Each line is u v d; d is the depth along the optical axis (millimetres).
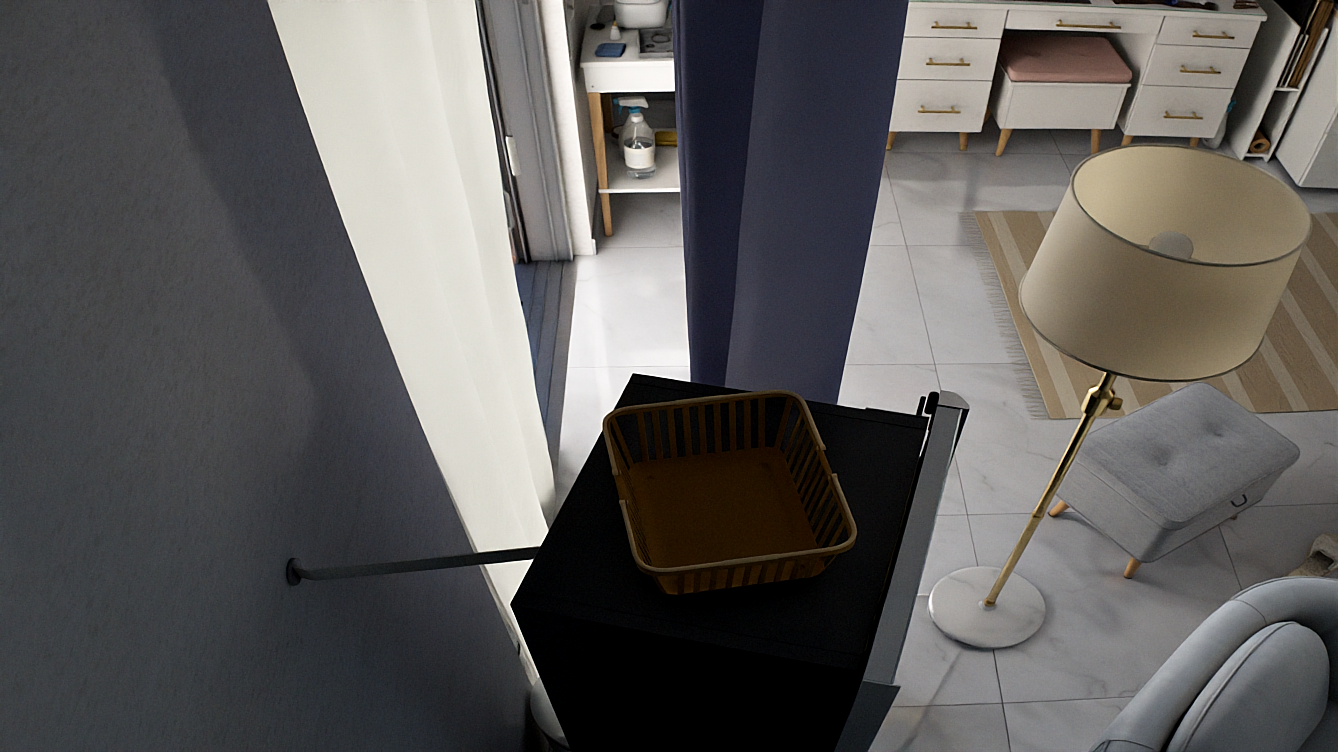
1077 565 2679
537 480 2649
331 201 992
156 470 651
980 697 2428
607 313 3377
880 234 3626
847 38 651
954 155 3953
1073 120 3781
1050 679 2453
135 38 610
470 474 1729
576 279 3493
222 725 718
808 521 837
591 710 986
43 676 510
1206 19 3378
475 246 1694
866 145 743
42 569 519
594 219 3592
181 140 682
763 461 891
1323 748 1895
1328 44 3448
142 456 634
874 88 701
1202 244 1687
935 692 2443
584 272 3517
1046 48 3703
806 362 927
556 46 2873
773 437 913
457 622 1481
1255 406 3036
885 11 650
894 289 3429
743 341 899
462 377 1586
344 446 1027
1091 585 2635
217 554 734
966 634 2525
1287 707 1689
